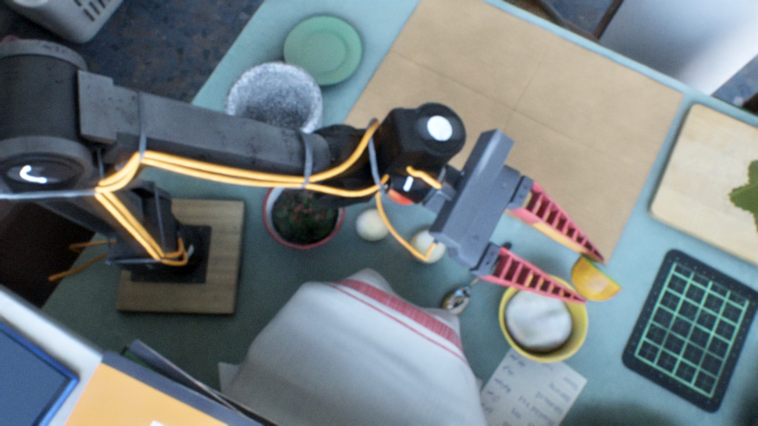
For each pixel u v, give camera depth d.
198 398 0.508
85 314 0.777
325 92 0.871
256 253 0.799
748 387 0.741
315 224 0.791
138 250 0.599
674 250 0.791
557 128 0.845
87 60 1.747
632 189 0.816
